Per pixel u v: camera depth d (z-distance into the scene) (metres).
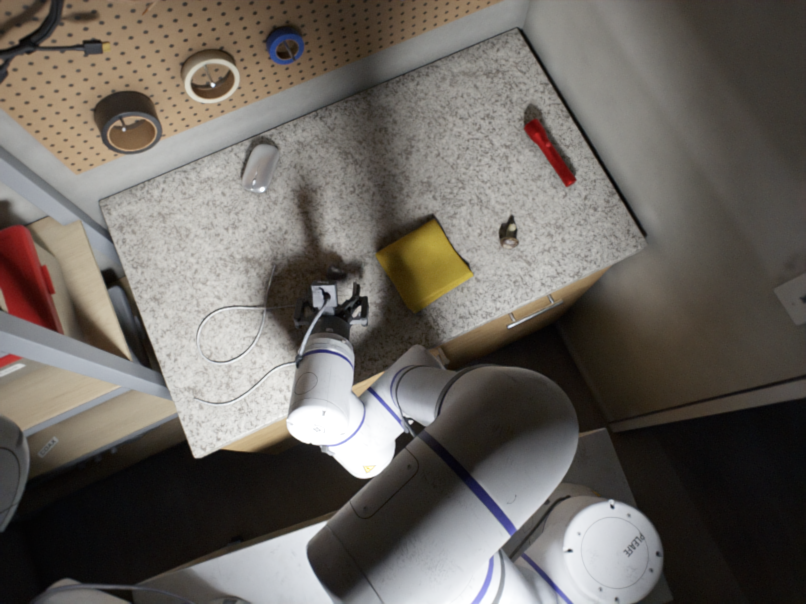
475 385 0.586
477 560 0.529
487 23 1.387
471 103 1.396
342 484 2.054
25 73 0.941
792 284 0.982
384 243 1.312
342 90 1.374
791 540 2.004
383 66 1.361
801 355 1.041
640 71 1.119
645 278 1.428
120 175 1.299
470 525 0.516
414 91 1.404
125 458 1.961
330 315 1.147
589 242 1.311
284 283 1.291
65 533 2.019
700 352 1.341
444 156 1.363
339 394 1.019
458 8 1.257
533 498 0.536
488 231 1.318
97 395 1.215
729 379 1.279
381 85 1.409
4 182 1.109
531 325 1.875
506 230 1.319
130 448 1.969
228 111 1.230
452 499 0.517
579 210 1.330
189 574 1.255
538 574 1.012
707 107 0.997
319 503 2.039
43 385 1.219
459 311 1.274
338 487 2.052
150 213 1.332
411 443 0.573
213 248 1.311
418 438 0.570
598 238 1.313
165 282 1.293
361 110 1.393
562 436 0.542
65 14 0.882
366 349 1.255
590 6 1.177
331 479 2.058
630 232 1.316
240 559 1.262
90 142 1.138
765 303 1.070
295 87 1.292
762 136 0.915
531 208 1.331
